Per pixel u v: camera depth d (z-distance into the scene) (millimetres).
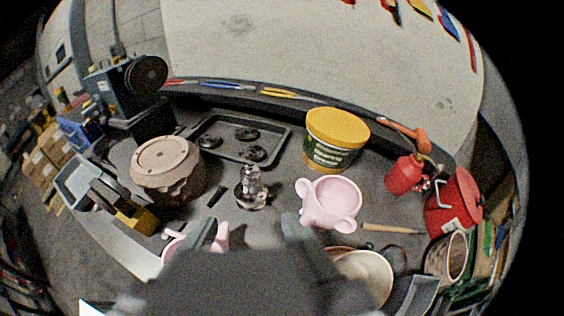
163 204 348
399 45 205
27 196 1461
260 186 302
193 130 459
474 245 216
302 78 501
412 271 219
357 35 266
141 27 463
